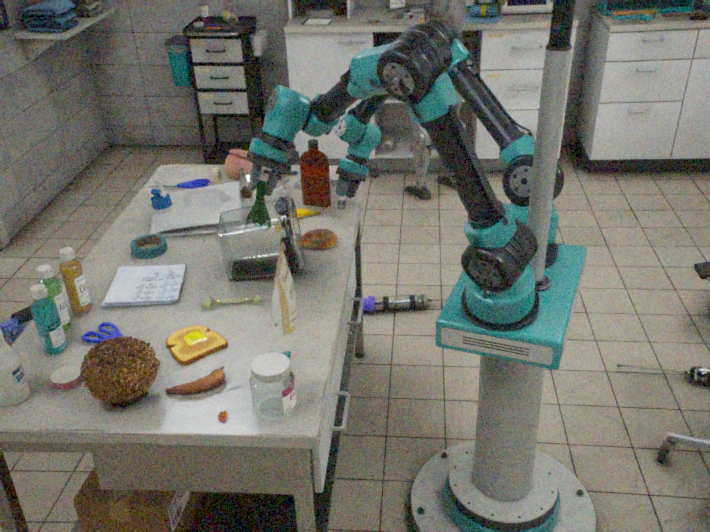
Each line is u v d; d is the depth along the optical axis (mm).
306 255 2109
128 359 1527
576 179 4481
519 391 1979
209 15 4717
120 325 1832
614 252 3707
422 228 3997
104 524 1873
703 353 2993
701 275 3013
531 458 2134
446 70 1410
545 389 2823
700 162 4485
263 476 1625
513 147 1950
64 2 4154
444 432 2636
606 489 2401
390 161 4670
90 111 4920
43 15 4016
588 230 3916
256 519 2023
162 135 5145
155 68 4915
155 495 1841
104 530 1884
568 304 1805
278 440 1482
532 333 1706
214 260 2099
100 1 4549
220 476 1635
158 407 1564
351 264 2109
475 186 1511
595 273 3540
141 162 4922
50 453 2619
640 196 4246
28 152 4179
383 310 3319
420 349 3060
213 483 1647
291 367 1665
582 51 4644
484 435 2106
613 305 3302
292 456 1542
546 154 1695
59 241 3983
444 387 2847
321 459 1618
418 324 3216
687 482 2424
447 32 2021
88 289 1983
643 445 2565
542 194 1745
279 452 1549
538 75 4267
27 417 1554
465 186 1512
